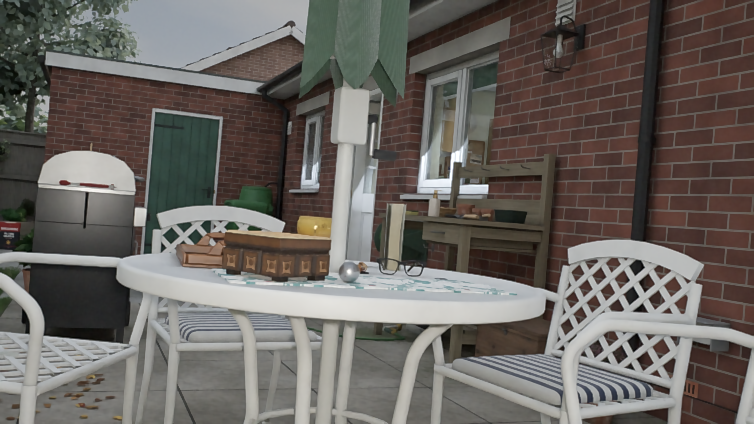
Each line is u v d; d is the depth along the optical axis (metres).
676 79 3.460
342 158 1.680
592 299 3.903
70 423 2.627
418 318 1.249
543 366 2.037
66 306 3.963
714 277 3.163
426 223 4.494
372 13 1.590
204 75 10.100
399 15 1.632
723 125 3.181
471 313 1.299
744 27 3.118
